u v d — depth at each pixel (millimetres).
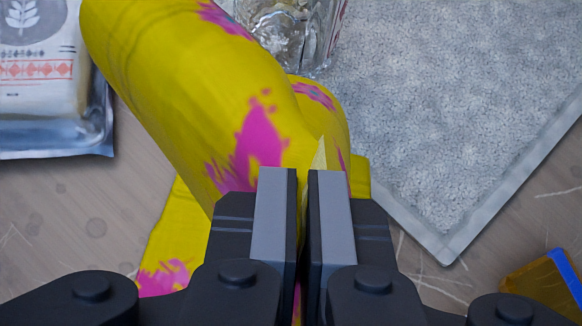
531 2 462
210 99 174
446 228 413
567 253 402
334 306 105
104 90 419
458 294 407
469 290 408
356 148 424
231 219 137
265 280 109
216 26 190
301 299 143
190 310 102
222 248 127
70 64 408
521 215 423
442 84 440
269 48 388
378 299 107
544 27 457
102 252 400
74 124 411
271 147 161
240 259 114
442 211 416
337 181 143
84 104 407
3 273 393
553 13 461
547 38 455
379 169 421
